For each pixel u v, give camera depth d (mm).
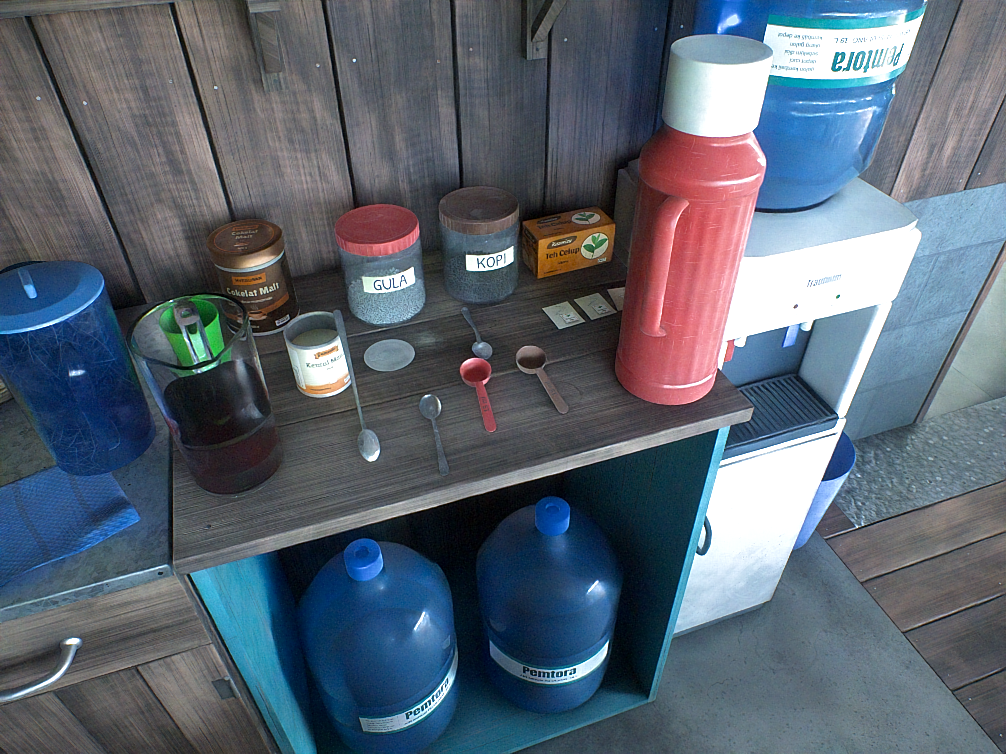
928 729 1414
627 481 1293
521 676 1330
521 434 855
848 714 1438
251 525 758
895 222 975
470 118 1062
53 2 653
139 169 956
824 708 1448
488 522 1673
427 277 1117
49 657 767
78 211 964
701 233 732
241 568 1019
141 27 858
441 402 899
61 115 888
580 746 1399
